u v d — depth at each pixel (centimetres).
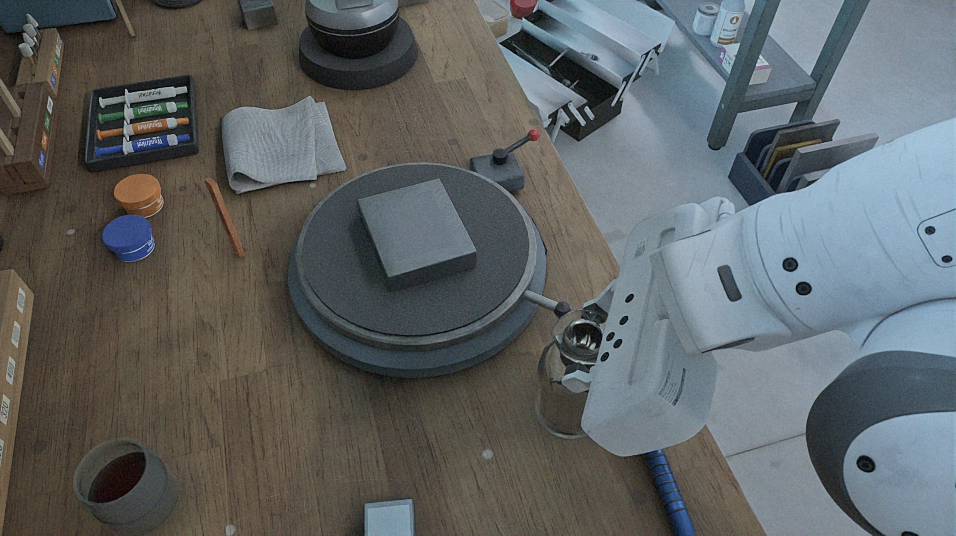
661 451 59.8
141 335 68.8
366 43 91.5
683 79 238.5
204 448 61.3
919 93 235.1
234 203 80.4
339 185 82.5
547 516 57.9
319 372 66.3
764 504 145.0
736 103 201.2
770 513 143.8
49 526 56.9
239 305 71.2
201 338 68.6
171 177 83.0
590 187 204.4
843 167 37.1
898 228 33.5
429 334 63.2
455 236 67.3
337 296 65.7
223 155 85.6
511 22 259.8
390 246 66.4
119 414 63.3
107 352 67.5
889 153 34.9
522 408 64.2
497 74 96.9
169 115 89.9
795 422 157.0
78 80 94.8
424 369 64.1
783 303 38.6
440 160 85.5
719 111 206.0
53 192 81.2
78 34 101.8
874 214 34.2
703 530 57.3
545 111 203.4
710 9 215.3
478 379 66.1
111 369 66.3
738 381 163.5
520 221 72.1
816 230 36.8
